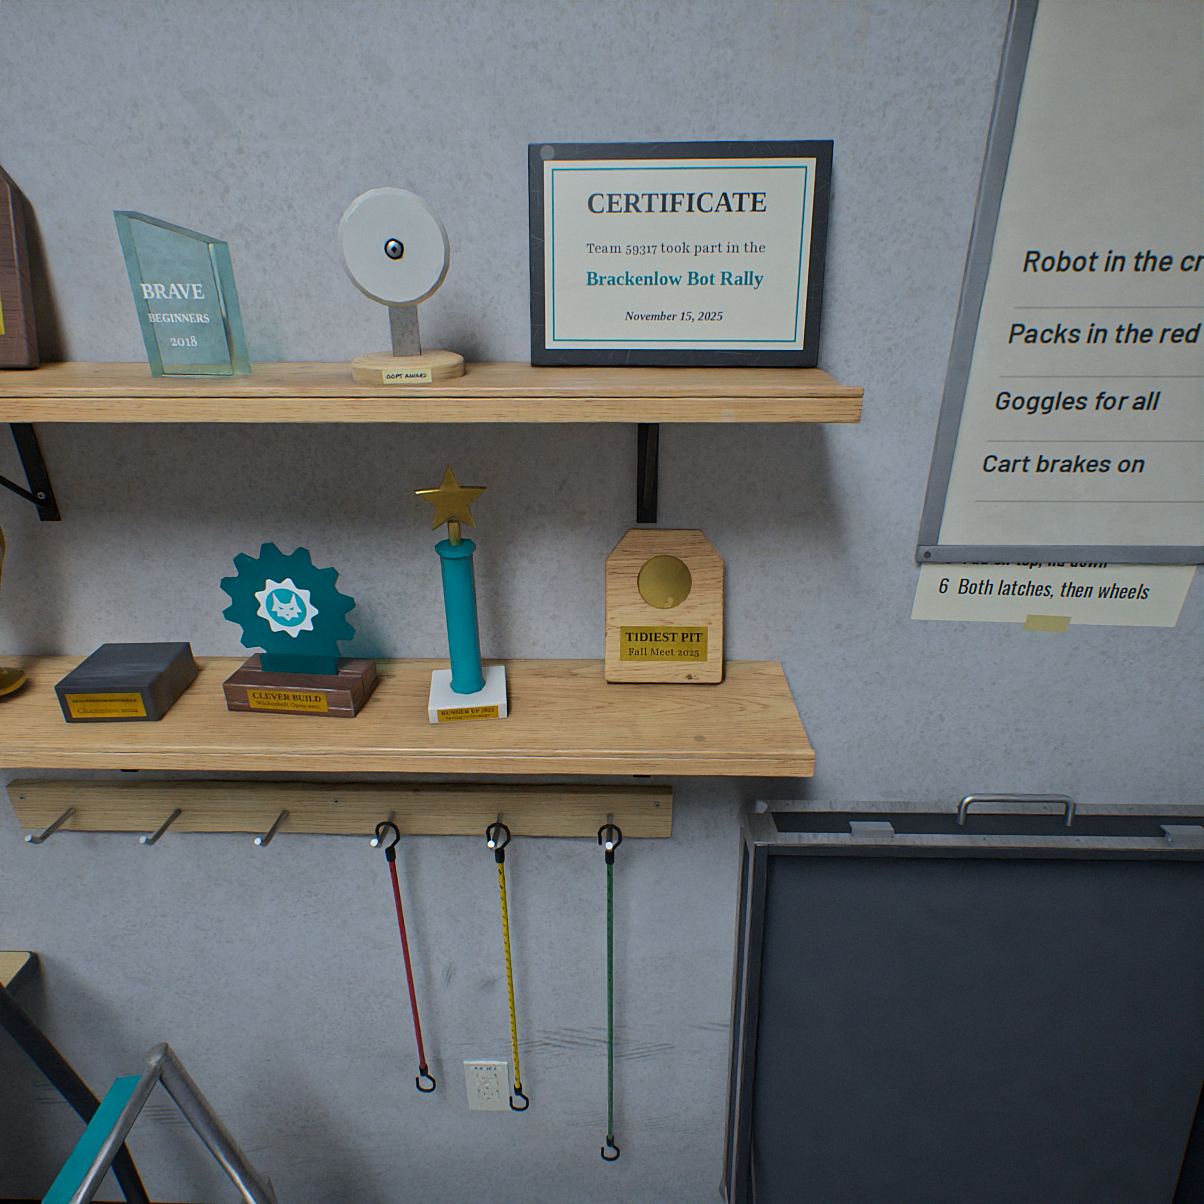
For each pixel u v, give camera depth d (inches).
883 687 37.71
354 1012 48.22
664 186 28.05
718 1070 49.69
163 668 32.97
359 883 43.77
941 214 29.16
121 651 34.29
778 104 27.83
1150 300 30.00
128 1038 49.73
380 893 44.05
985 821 35.74
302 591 31.78
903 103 27.73
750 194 27.91
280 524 34.93
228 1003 48.15
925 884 36.50
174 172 29.18
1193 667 36.86
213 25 27.24
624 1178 54.72
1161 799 40.08
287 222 29.80
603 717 32.66
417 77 27.74
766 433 32.73
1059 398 31.61
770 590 35.71
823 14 26.71
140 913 45.13
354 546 35.29
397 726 32.13
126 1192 45.91
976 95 27.58
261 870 43.54
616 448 33.14
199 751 30.44
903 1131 40.40
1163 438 32.18
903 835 34.50
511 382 27.03
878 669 37.30
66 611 37.02
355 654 37.63
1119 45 26.67
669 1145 53.03
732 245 28.37
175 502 34.61
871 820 35.82
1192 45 26.62
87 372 29.45
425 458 33.51
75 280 30.84
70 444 33.62
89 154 28.99
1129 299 30.00
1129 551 34.07
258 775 40.79
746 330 29.05
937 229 29.38
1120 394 31.49
